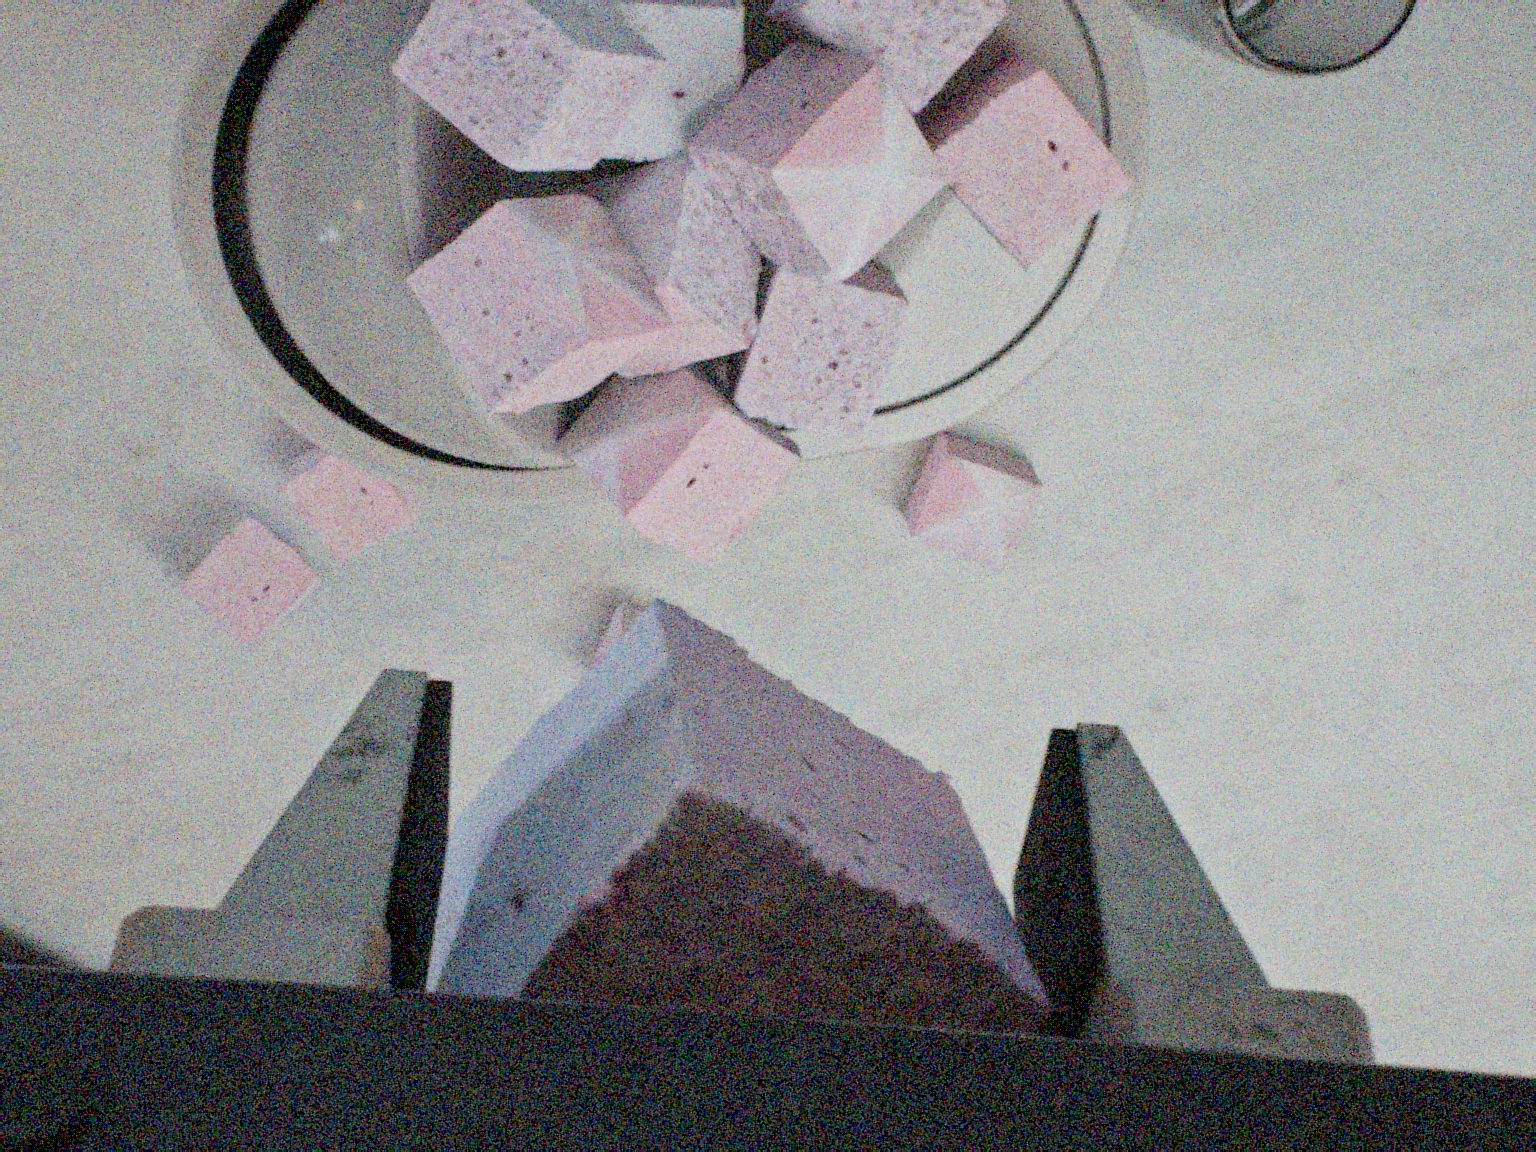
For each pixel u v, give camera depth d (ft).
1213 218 3.215
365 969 0.574
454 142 2.028
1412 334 3.274
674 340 2.066
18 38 3.089
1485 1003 3.591
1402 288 3.254
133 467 3.265
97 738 3.382
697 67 2.028
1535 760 3.474
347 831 0.621
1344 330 3.269
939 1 2.001
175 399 3.238
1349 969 3.566
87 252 3.174
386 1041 0.503
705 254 2.035
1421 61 3.163
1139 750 3.447
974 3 2.006
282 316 2.121
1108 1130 0.502
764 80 2.024
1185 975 0.608
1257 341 3.269
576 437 2.156
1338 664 3.418
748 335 2.067
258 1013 0.506
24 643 3.335
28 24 3.085
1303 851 3.505
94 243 3.171
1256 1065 0.518
